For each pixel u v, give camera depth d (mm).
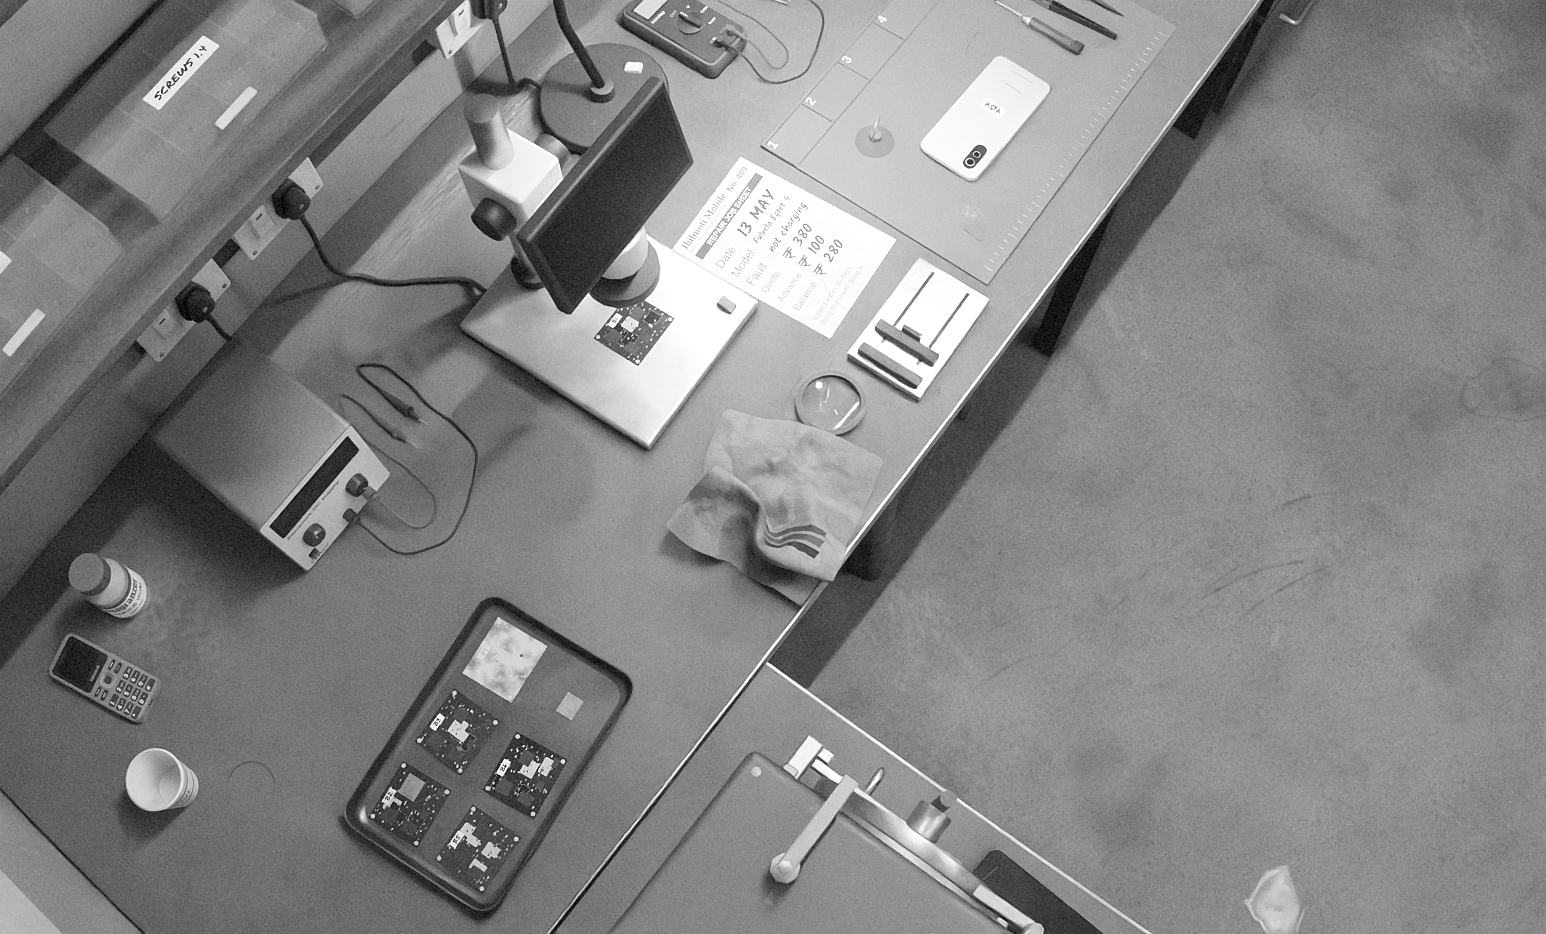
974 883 1073
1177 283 2356
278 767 1314
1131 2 1620
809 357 1461
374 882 1276
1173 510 2215
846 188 1528
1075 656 2134
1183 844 2031
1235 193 2419
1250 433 2260
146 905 1264
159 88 999
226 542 1394
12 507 1306
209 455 1259
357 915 1265
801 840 969
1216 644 2138
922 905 985
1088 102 1568
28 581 1378
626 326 1454
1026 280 1492
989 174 1534
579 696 1336
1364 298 2347
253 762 1315
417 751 1317
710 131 1558
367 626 1363
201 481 1252
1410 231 2395
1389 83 2508
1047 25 1591
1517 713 2089
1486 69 2524
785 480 1400
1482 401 2279
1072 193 1529
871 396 1446
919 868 1000
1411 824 2032
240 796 1303
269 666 1349
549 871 1281
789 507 1374
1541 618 2143
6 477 941
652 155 1196
